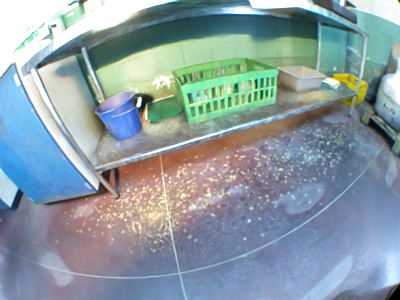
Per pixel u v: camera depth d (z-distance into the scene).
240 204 0.652
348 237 0.342
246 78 0.641
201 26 0.834
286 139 0.893
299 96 0.786
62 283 0.358
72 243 0.567
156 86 1.042
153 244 0.571
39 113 0.407
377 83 0.760
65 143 0.565
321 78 0.748
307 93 0.804
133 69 0.923
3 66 0.193
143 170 0.927
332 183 0.575
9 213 0.696
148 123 0.827
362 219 0.356
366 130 0.734
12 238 0.483
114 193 0.762
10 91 0.276
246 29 0.885
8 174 0.469
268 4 0.315
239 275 0.415
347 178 0.554
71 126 0.639
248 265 0.438
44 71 0.430
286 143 0.868
